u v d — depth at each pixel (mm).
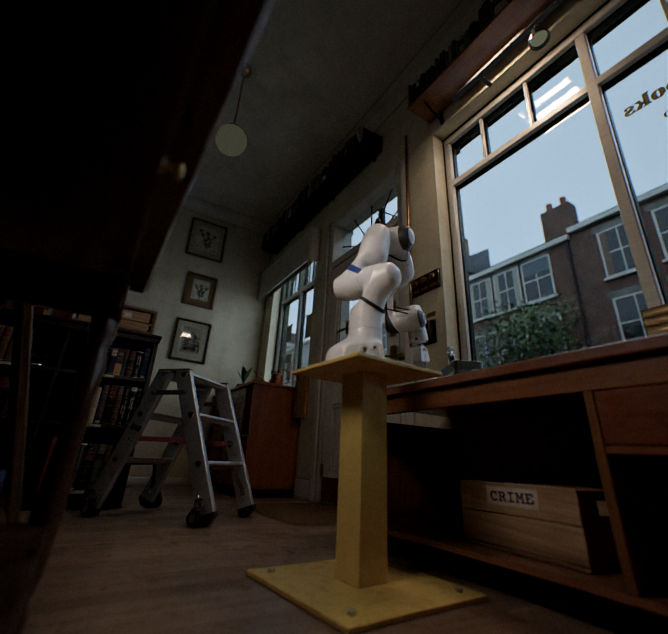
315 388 3469
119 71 318
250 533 1651
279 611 825
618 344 884
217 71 428
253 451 3269
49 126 376
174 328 4453
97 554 1217
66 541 1376
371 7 2803
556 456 1589
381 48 3068
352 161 3612
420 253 2669
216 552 1298
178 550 1303
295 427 3535
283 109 3642
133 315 2573
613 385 895
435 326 2370
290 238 4925
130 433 2027
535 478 1639
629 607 818
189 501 2683
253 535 1612
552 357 1005
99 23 285
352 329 1254
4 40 301
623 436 856
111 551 1258
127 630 715
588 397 933
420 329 1766
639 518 868
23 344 923
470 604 929
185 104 470
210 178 4598
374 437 1120
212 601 865
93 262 642
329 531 1792
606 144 1855
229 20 378
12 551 534
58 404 2446
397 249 1545
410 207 2899
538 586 968
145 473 3878
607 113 1910
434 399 1349
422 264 2623
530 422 1714
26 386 907
